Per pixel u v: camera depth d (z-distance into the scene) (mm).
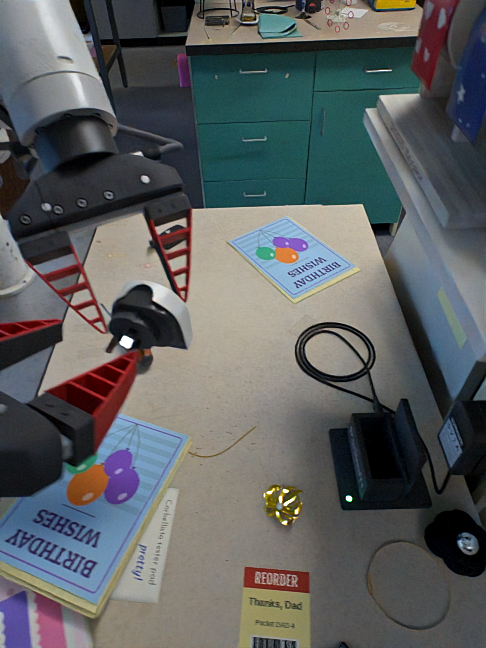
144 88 3858
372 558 425
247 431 521
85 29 4642
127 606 404
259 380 571
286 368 583
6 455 197
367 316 643
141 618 397
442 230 291
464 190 301
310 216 821
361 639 382
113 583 400
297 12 1904
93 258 754
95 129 338
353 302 663
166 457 485
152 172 353
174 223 818
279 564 424
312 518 452
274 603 401
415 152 340
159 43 4744
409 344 605
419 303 649
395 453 448
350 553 428
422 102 404
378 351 598
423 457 402
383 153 377
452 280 260
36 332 304
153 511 450
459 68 295
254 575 417
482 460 376
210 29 1765
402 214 2441
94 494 452
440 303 579
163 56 4442
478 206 287
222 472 488
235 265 731
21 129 332
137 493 453
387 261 788
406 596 403
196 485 478
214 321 645
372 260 729
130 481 463
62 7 339
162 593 410
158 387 568
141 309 341
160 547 436
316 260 728
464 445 369
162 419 535
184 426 528
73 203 334
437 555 419
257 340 617
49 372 589
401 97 414
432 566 419
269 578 415
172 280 360
